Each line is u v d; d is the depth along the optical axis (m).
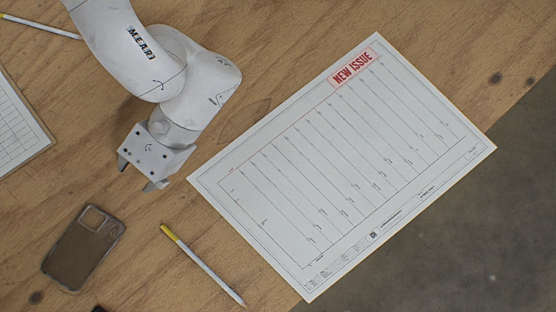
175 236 1.126
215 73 0.912
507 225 1.935
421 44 1.188
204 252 1.130
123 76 0.845
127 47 0.819
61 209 1.139
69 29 1.190
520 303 1.900
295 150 1.155
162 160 0.982
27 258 1.126
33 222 1.136
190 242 1.132
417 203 1.143
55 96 1.170
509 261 1.919
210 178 1.148
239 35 1.188
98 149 1.156
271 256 1.128
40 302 1.114
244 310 1.115
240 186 1.146
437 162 1.154
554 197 1.949
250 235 1.134
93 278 1.122
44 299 1.115
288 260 1.127
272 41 1.187
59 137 1.159
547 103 1.993
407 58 1.183
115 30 0.811
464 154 1.155
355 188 1.146
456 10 1.198
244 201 1.142
